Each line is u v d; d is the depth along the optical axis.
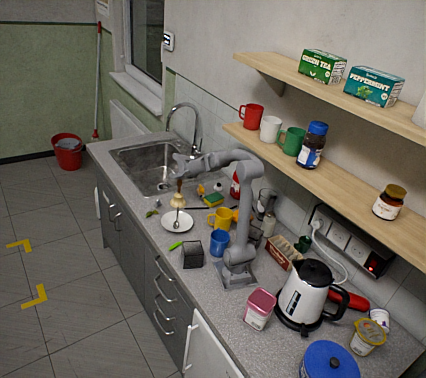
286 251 1.379
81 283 2.251
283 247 1.396
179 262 1.314
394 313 1.207
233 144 1.759
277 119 1.341
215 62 1.720
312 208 1.409
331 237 1.299
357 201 1.065
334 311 1.212
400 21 0.954
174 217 1.525
